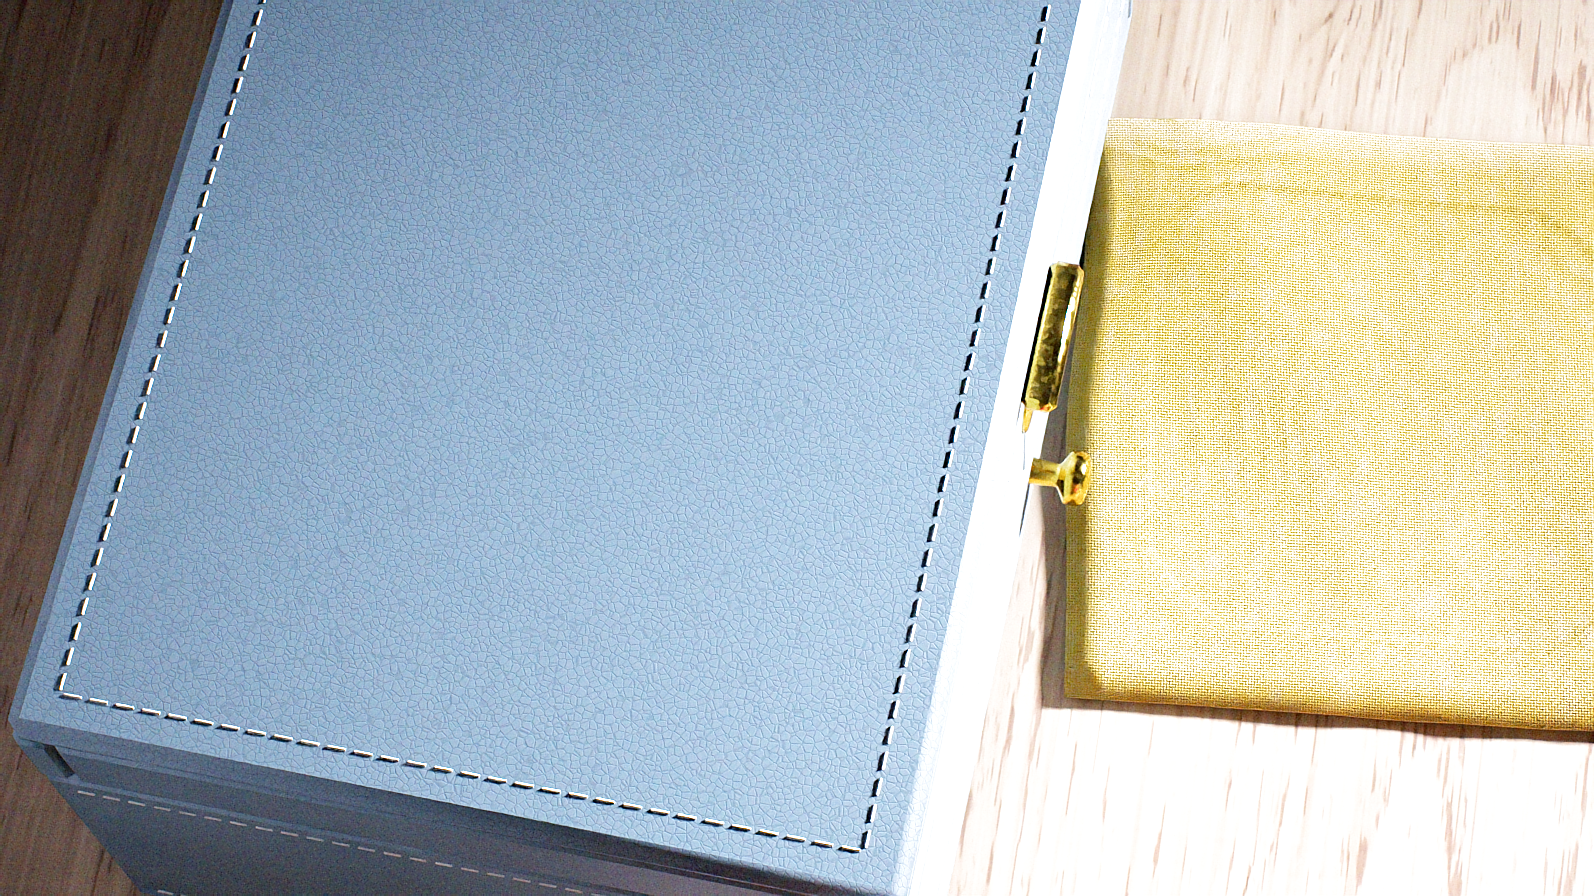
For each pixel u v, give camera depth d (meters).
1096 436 0.863
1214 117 0.893
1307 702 0.839
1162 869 0.830
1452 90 0.893
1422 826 0.831
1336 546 0.852
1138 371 0.867
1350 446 0.860
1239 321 0.869
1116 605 0.849
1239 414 0.863
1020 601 0.853
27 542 0.868
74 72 0.910
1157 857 0.831
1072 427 0.864
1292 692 0.840
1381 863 0.829
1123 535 0.855
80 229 0.895
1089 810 0.836
